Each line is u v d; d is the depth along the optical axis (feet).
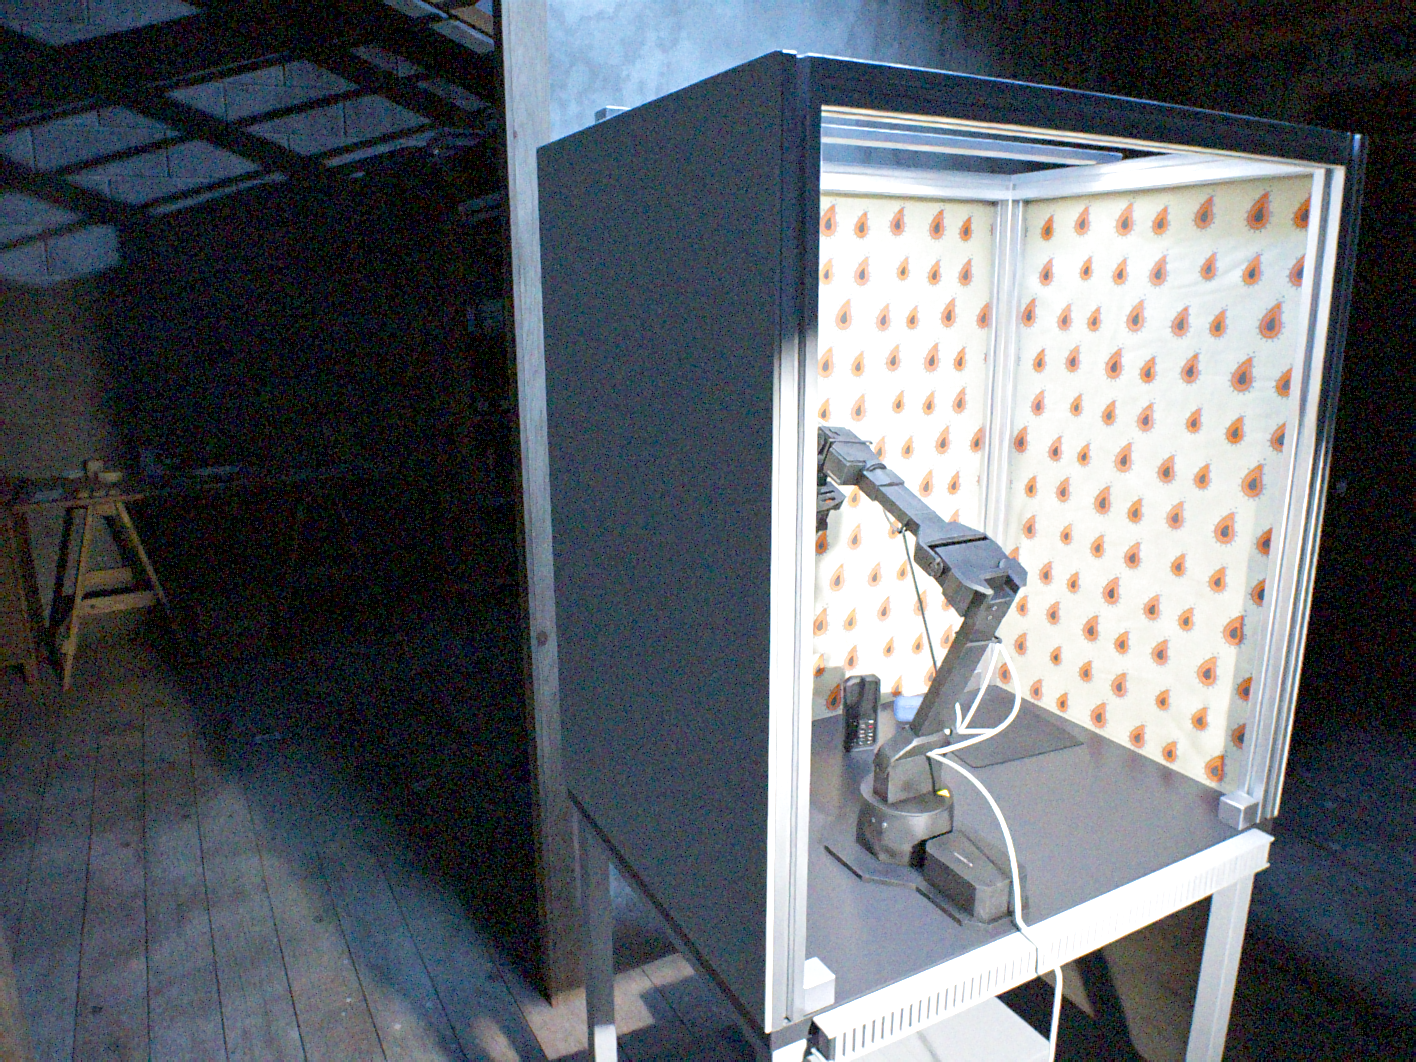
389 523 15.823
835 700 5.620
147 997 6.815
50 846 8.686
